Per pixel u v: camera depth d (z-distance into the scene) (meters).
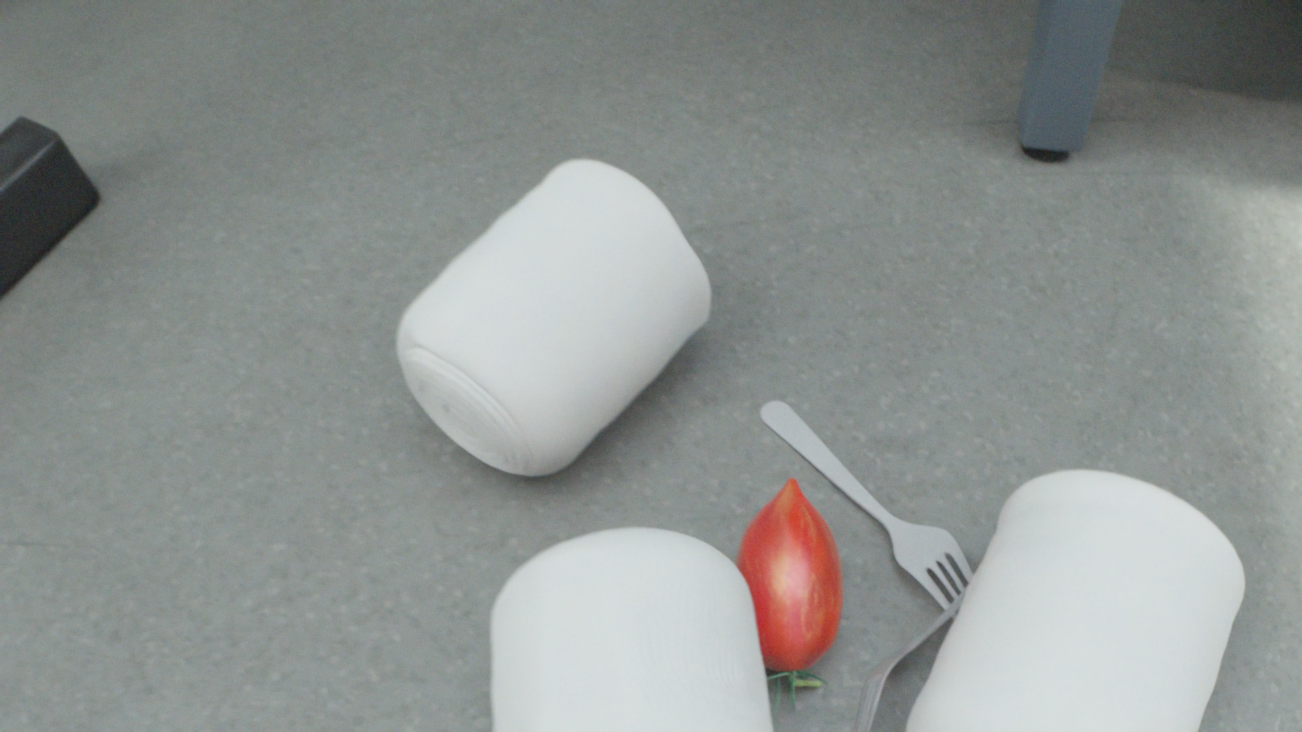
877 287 0.527
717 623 0.351
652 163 0.567
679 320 0.445
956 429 0.492
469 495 0.480
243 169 0.582
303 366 0.513
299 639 0.452
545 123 0.585
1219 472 0.485
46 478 0.492
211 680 0.445
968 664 0.348
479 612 0.456
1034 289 0.528
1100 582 0.337
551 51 0.617
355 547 0.470
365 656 0.449
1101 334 0.517
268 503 0.480
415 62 0.619
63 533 0.478
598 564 0.343
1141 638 0.331
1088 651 0.328
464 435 0.446
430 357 0.397
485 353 0.388
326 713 0.439
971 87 0.598
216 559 0.469
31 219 0.535
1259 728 0.435
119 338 0.529
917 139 0.576
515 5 0.644
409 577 0.463
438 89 0.605
